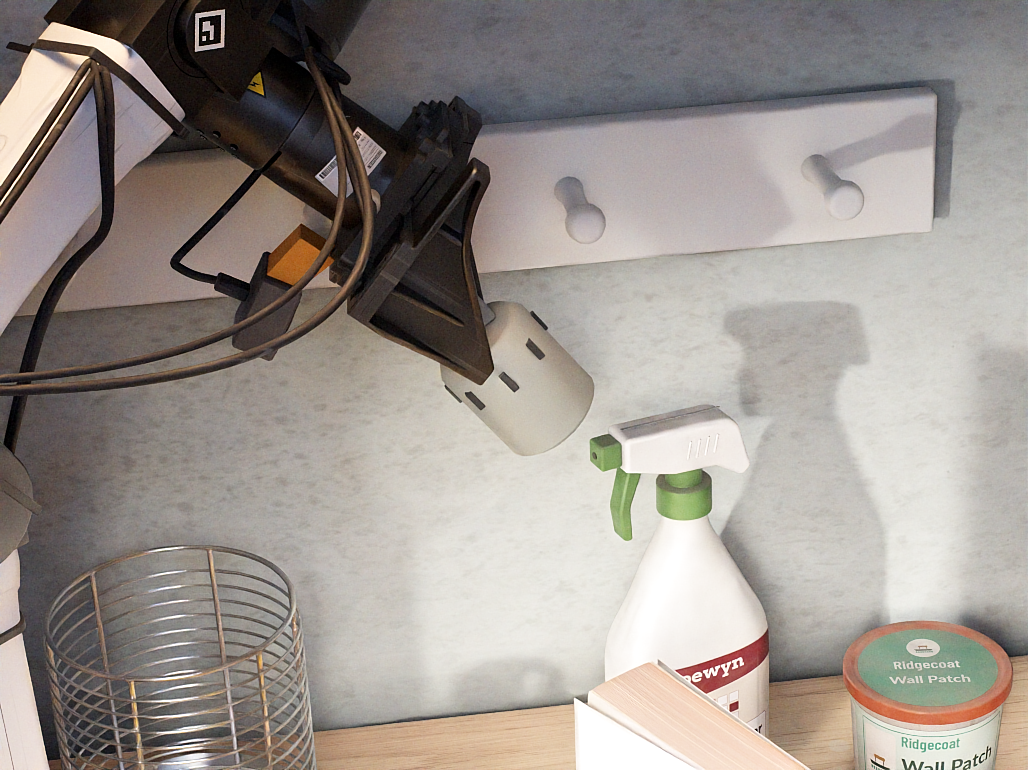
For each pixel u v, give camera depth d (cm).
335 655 162.6
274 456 155.4
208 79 118.2
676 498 143.5
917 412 159.5
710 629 146.9
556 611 163.1
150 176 144.0
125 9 116.3
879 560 164.3
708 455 143.3
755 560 163.1
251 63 119.1
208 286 147.5
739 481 160.3
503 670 164.7
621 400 156.6
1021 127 151.4
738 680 149.2
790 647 166.6
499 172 146.5
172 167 143.9
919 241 154.0
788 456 159.9
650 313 154.1
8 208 109.8
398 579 160.5
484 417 131.1
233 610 160.1
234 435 154.4
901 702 148.3
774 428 158.8
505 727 162.5
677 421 142.4
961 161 151.9
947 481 162.2
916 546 164.1
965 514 163.5
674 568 145.1
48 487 154.5
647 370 155.8
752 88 148.1
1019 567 165.9
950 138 151.1
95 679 161.2
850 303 155.4
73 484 154.6
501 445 157.0
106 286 146.7
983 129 151.1
